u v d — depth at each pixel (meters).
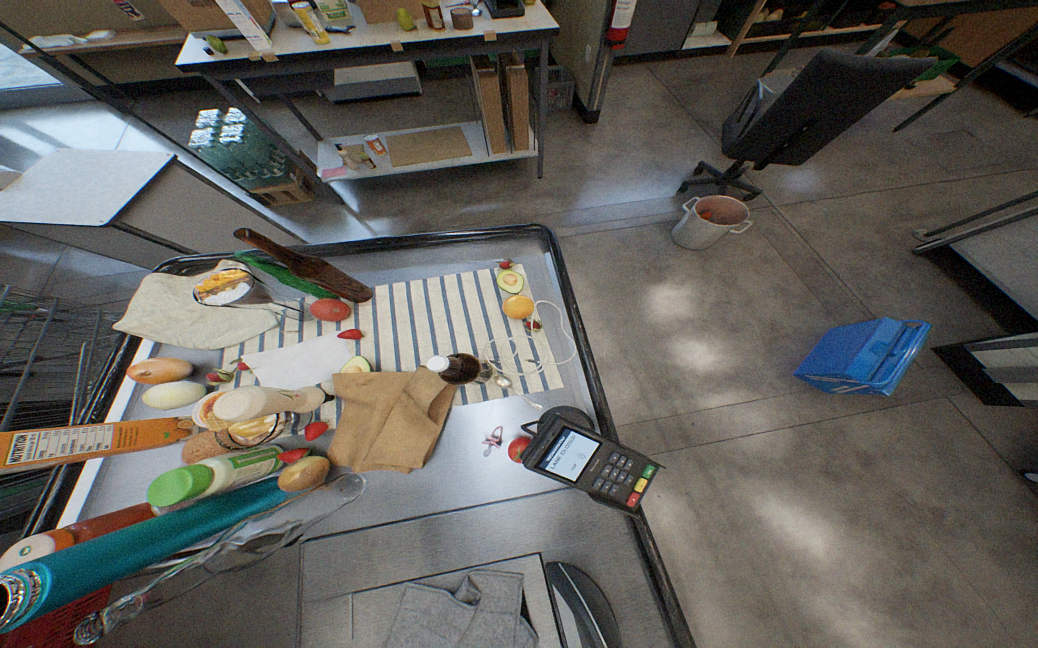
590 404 0.499
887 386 1.034
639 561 0.404
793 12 2.501
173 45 2.165
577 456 0.262
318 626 0.379
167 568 0.388
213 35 1.000
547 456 0.252
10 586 0.220
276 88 1.247
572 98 2.190
